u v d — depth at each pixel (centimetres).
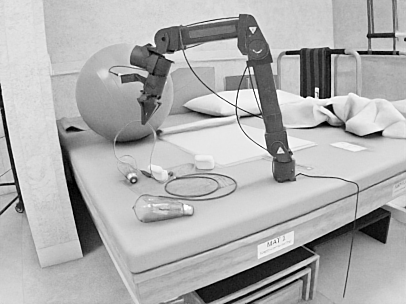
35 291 125.6
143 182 98.2
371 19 233.0
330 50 247.5
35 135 131.1
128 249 63.3
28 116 128.1
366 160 104.0
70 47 242.2
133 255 62.7
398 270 122.7
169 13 274.1
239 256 77.2
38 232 139.3
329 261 136.3
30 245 163.1
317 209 87.0
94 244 163.7
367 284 117.8
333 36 372.7
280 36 335.2
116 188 94.9
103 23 250.0
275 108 86.1
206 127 167.3
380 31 314.8
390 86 319.7
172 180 97.7
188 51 290.4
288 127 158.8
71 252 148.7
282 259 108.8
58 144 136.4
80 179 115.5
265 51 81.0
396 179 104.9
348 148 118.1
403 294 108.3
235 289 95.7
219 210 77.1
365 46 336.4
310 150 119.6
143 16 264.1
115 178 103.5
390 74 316.6
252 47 81.4
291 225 82.5
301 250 112.9
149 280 66.6
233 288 96.3
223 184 92.7
